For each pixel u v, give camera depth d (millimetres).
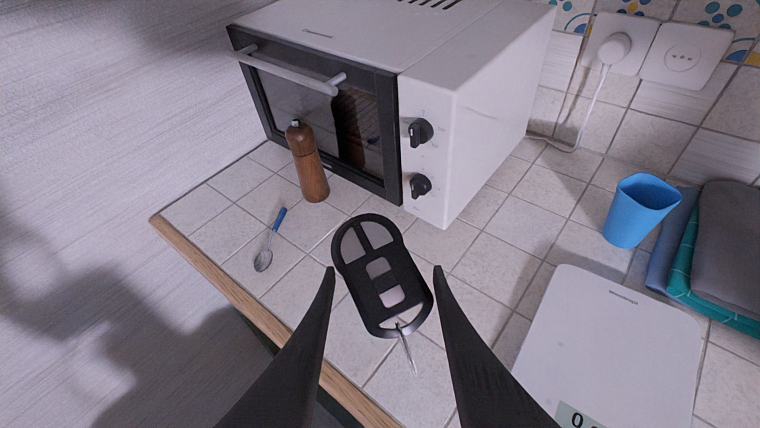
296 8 620
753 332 428
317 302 144
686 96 543
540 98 688
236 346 1031
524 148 712
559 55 620
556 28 598
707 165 581
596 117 644
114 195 607
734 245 479
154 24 550
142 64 559
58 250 575
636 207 470
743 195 534
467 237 574
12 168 491
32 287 568
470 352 120
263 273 557
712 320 455
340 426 1200
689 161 593
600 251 537
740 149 541
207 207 669
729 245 479
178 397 932
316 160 598
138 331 754
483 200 626
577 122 672
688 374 399
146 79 572
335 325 490
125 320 720
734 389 401
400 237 171
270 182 703
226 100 693
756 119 508
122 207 625
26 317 579
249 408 103
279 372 114
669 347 419
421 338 468
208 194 693
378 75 445
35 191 521
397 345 465
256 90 665
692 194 580
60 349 643
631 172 644
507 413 100
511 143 654
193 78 628
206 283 845
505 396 105
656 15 508
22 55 453
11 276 541
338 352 464
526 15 520
